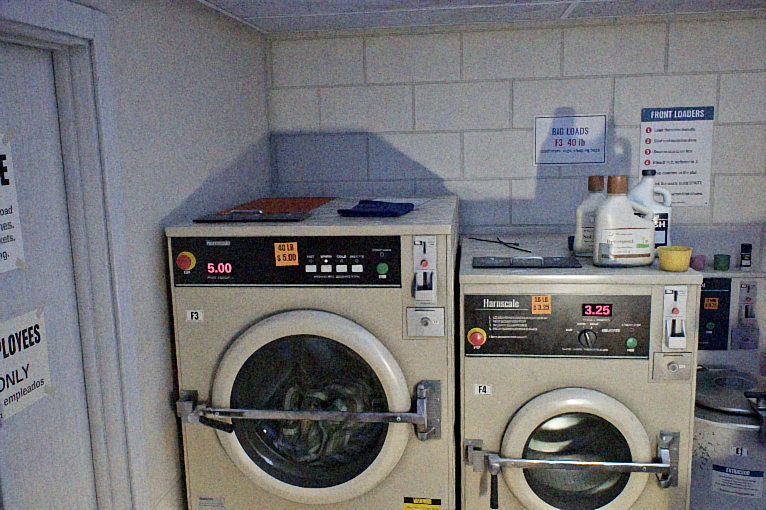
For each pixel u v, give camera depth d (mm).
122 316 1734
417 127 2977
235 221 1999
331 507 2008
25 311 1511
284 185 3095
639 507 2054
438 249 1840
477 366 2046
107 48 1666
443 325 1869
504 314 2006
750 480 2295
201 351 1979
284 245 1890
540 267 2066
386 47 2937
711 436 2331
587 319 1977
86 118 1634
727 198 2862
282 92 3027
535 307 1990
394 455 1900
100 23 1635
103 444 1763
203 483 2049
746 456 2286
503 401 2053
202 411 1922
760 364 2785
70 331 1680
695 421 2364
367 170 3039
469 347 2036
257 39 2895
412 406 1924
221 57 2476
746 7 2677
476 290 2008
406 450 1948
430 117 2963
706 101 2809
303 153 3060
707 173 2852
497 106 2919
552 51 2854
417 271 1854
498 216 2995
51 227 1605
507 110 2916
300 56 2990
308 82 3004
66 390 1663
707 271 2780
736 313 2764
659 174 2877
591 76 2853
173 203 2073
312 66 2991
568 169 2924
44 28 1437
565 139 2902
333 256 1878
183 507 2138
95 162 1649
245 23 2729
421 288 1864
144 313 1887
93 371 1731
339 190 3067
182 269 1941
